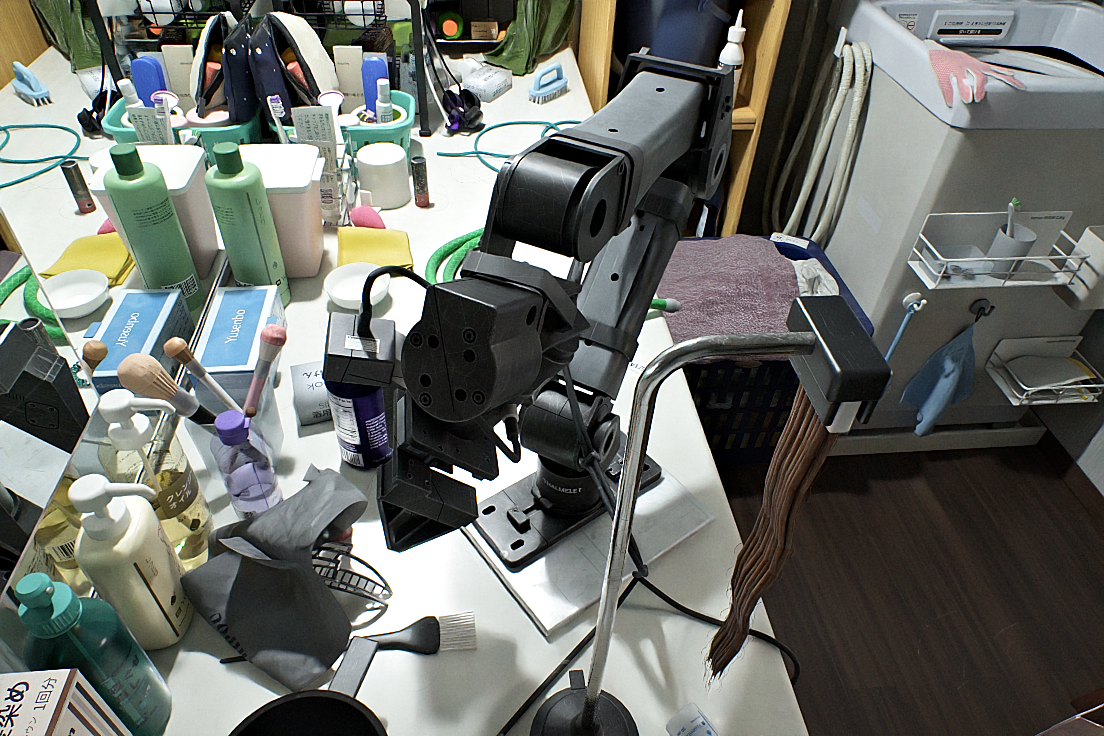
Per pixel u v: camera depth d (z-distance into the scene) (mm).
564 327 449
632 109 534
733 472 1779
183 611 611
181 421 797
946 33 1623
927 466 1816
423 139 1325
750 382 1604
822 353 294
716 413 1654
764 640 634
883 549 1630
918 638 1475
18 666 518
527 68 1572
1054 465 1826
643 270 626
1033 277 1445
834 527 1669
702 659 619
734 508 1699
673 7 1452
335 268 1019
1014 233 1426
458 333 386
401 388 562
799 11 1764
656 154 503
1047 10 1621
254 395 724
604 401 626
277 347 717
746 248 1613
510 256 488
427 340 395
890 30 1455
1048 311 1609
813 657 1437
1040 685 1412
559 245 439
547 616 632
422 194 1133
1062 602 1547
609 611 426
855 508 1711
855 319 308
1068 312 1617
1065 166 1363
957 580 1578
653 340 928
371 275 438
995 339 1651
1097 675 1431
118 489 516
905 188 1433
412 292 984
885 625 1493
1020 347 1671
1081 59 1614
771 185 1940
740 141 1664
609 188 447
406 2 1194
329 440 785
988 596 1552
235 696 582
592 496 692
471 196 1179
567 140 470
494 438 447
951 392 1680
